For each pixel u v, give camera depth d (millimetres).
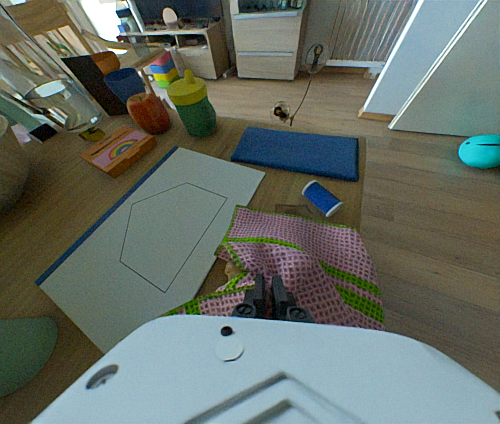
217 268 196
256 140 304
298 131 317
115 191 281
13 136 263
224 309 137
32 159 360
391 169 1162
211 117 301
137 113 312
